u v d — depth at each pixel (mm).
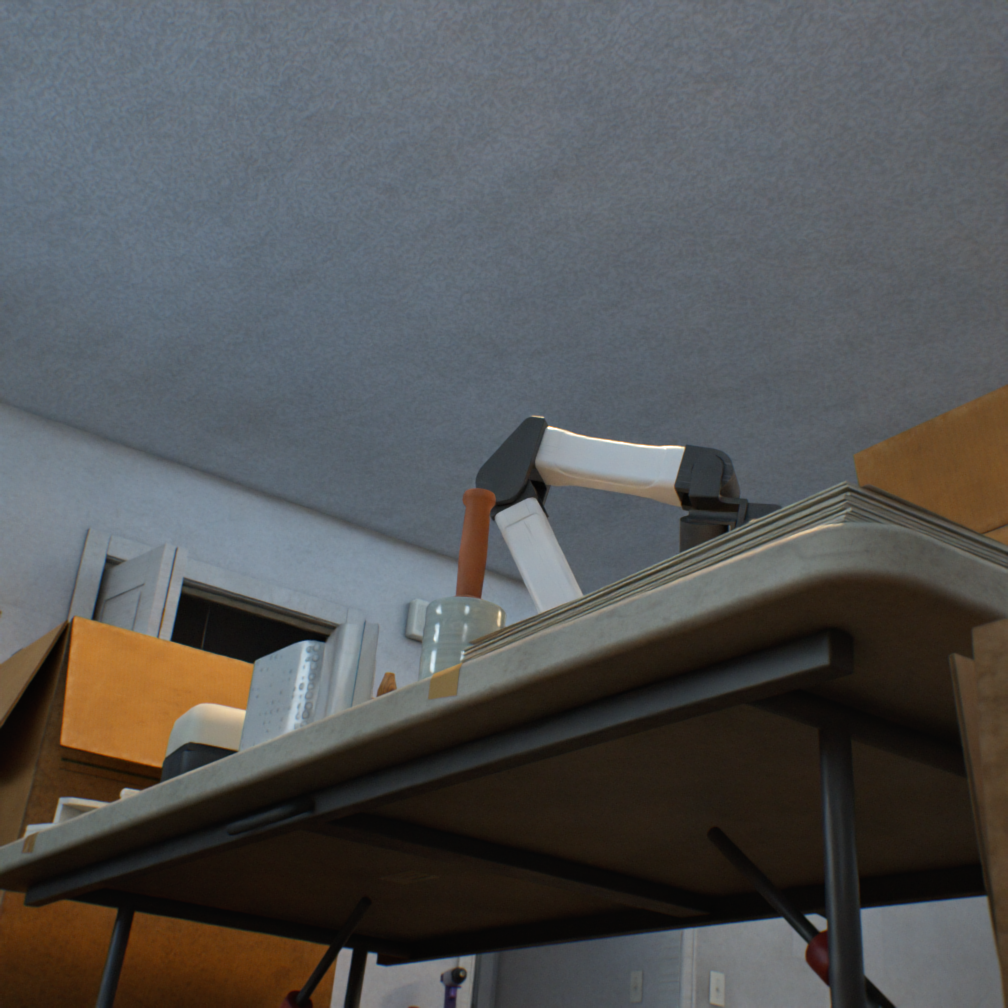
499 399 4410
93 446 4859
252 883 2160
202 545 4974
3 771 2655
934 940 6410
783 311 3853
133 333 4258
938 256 3586
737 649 1108
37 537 4661
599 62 3083
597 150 3335
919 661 1094
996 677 770
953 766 1233
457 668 1324
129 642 2653
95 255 3912
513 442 1835
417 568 5445
